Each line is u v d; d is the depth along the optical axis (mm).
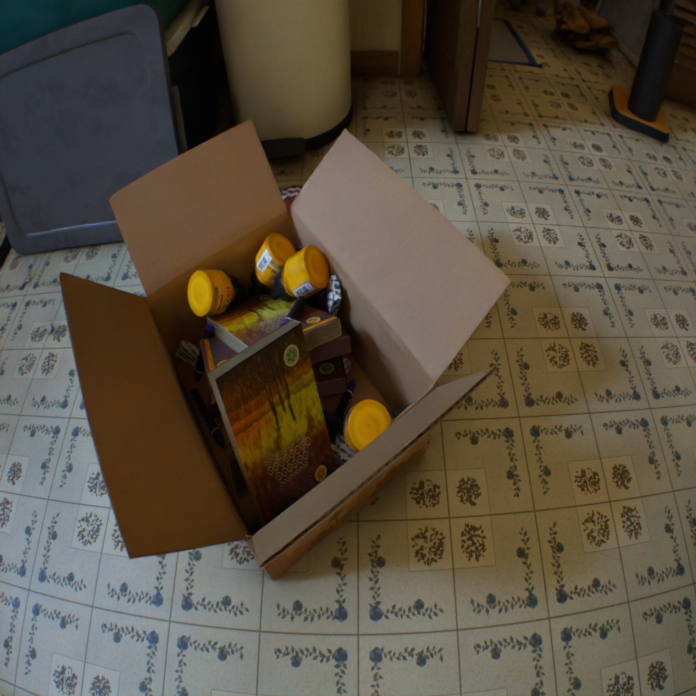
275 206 603
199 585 485
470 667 432
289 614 469
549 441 568
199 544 338
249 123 581
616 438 563
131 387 407
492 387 614
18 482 545
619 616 443
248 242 598
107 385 384
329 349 523
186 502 360
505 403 600
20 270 781
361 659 443
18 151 682
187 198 553
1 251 811
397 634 456
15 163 694
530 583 475
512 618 456
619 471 538
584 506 518
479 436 576
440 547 505
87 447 577
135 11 572
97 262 774
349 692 425
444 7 896
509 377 621
